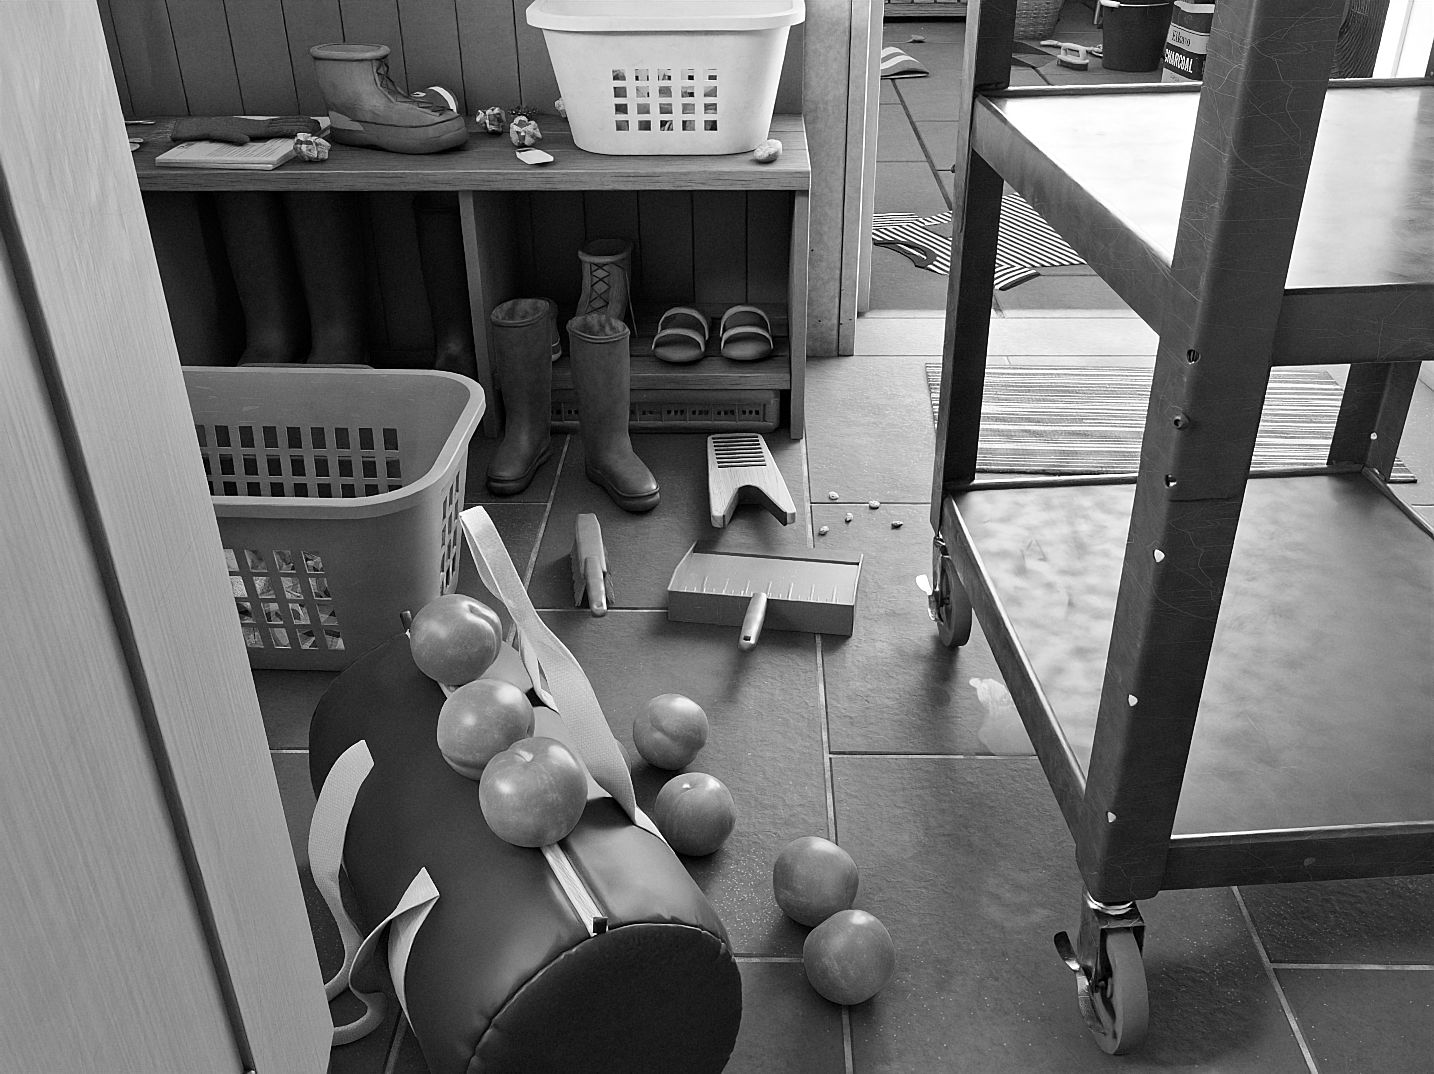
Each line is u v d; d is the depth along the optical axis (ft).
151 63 7.452
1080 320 8.799
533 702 4.008
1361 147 3.923
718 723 5.072
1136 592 3.185
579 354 6.411
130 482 0.958
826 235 7.919
